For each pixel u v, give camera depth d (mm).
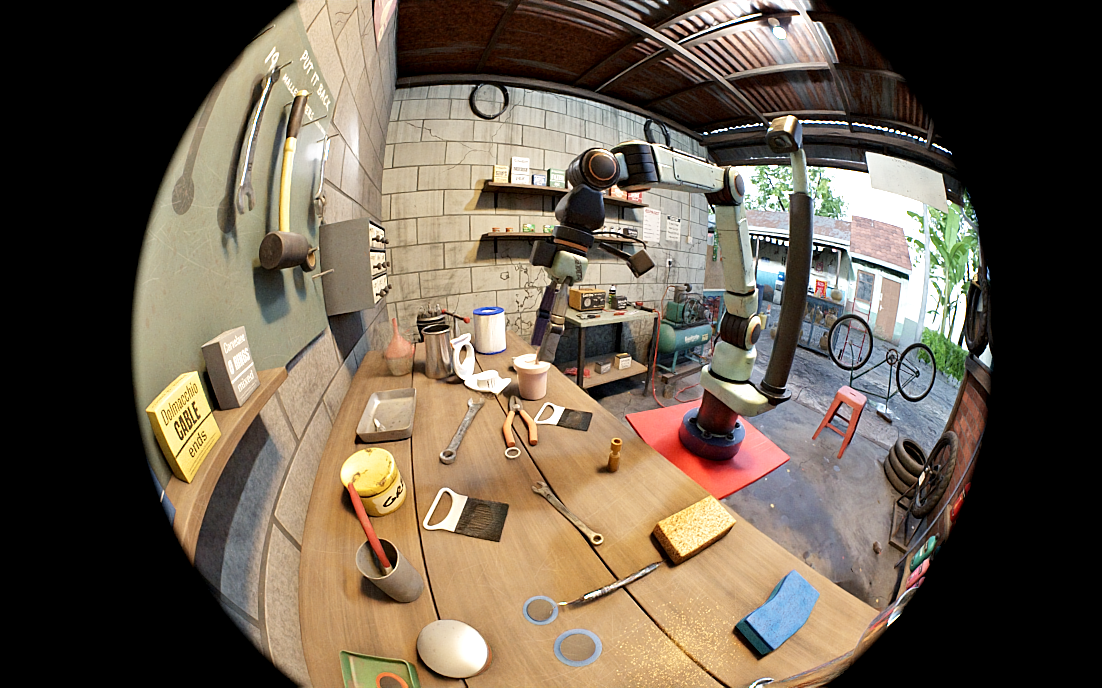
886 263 3551
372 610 133
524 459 425
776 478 1172
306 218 348
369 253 540
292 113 139
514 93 1376
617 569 235
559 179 1623
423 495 325
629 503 335
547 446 459
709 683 65
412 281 1544
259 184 154
